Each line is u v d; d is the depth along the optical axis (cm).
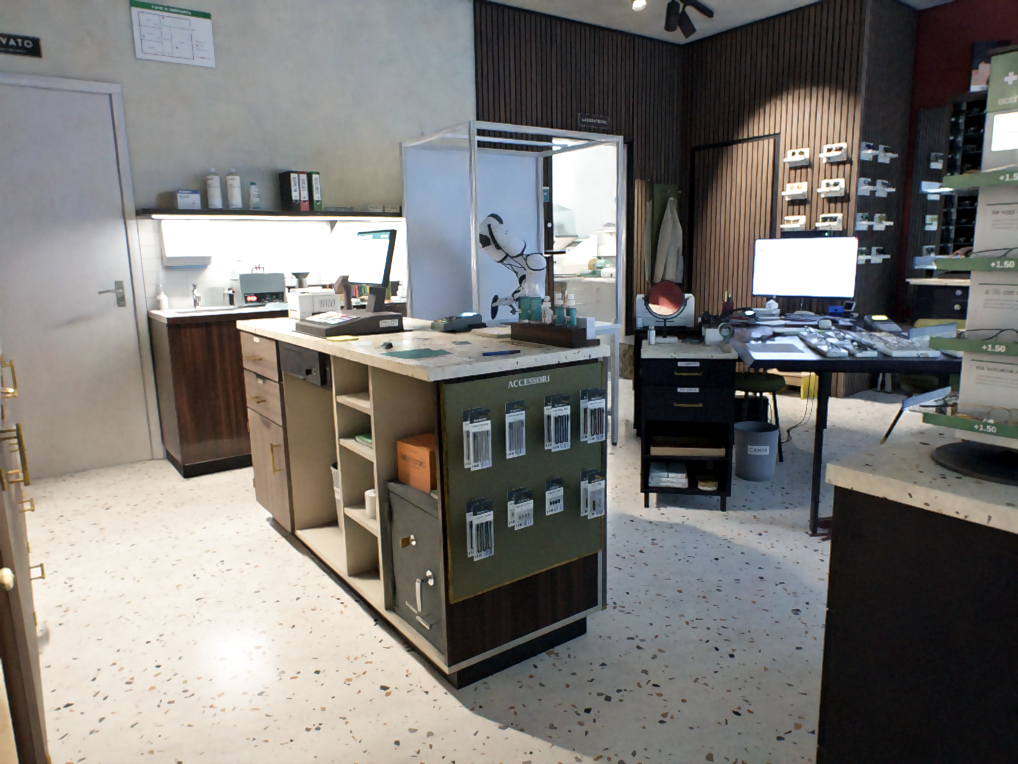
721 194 616.7
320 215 439.5
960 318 515.6
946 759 95.1
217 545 295.0
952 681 93.2
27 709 138.5
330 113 456.3
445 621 183.5
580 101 572.7
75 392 393.8
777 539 289.2
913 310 541.7
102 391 401.6
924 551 94.1
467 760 167.1
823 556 272.5
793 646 211.8
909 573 96.1
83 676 204.0
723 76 599.1
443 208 427.2
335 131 459.9
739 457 363.8
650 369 311.5
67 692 196.6
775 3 527.5
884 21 515.8
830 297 425.9
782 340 334.4
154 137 399.3
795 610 232.6
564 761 166.1
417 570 198.7
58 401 389.6
